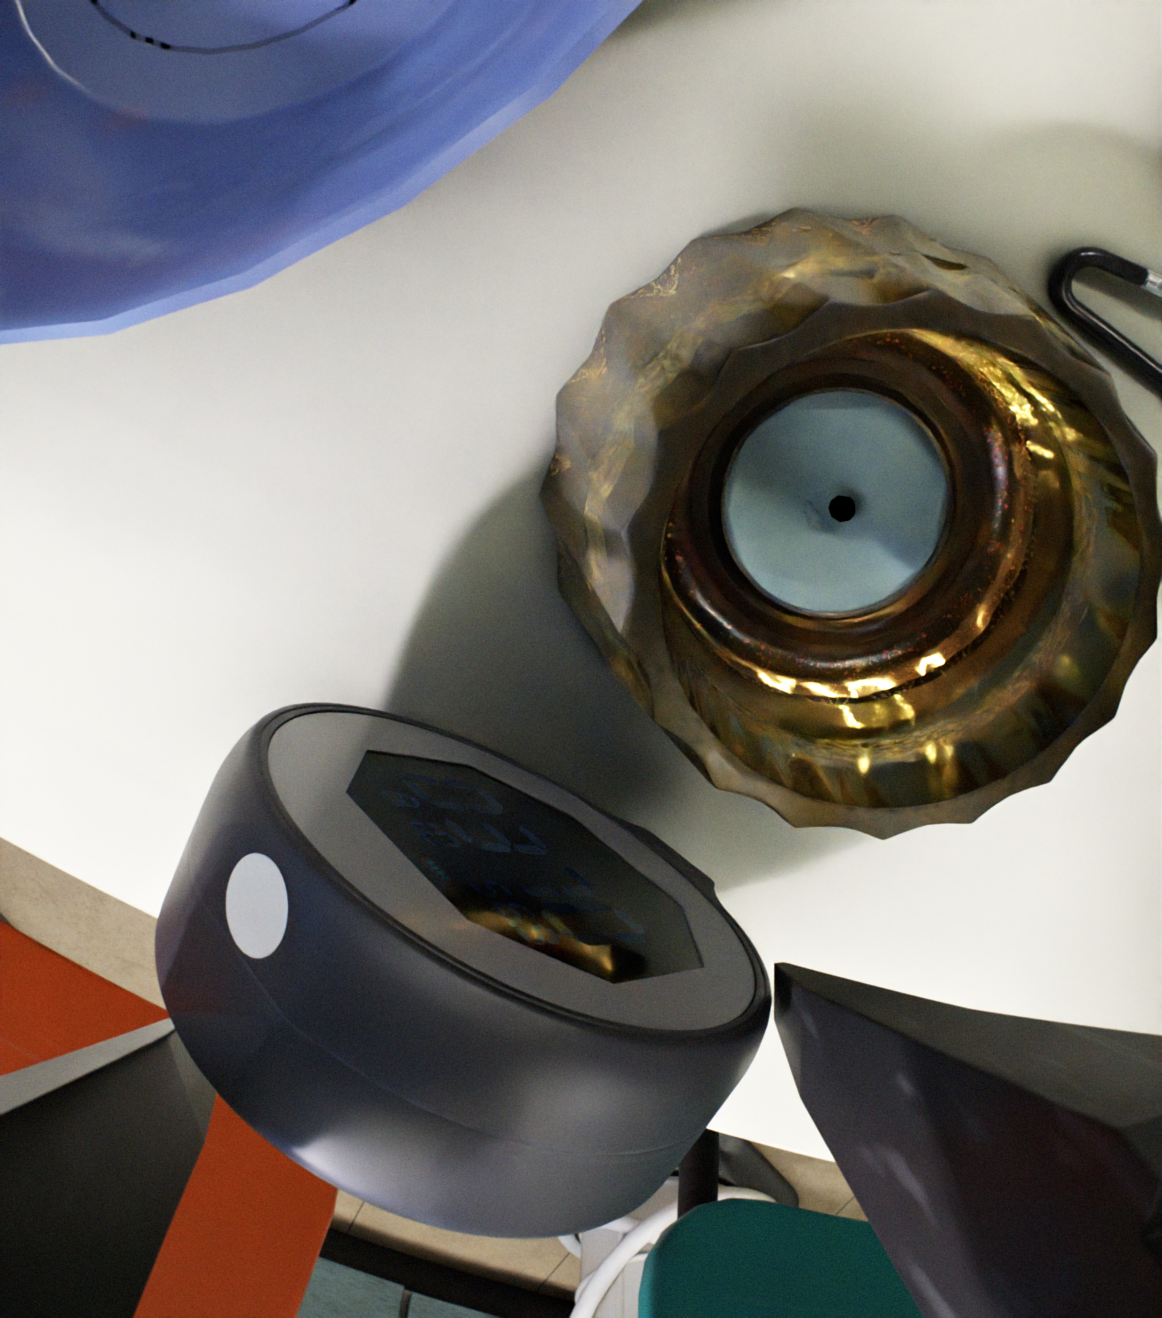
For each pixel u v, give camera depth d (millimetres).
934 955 192
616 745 174
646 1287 308
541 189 140
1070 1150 62
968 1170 77
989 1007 198
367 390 150
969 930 190
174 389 149
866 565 158
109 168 113
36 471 153
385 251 142
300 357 148
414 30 120
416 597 163
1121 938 193
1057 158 137
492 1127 95
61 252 98
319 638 166
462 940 101
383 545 160
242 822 104
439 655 167
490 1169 96
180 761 174
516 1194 98
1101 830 182
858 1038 99
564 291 145
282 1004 96
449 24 115
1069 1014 200
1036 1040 80
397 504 157
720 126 136
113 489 155
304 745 127
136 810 179
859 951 191
